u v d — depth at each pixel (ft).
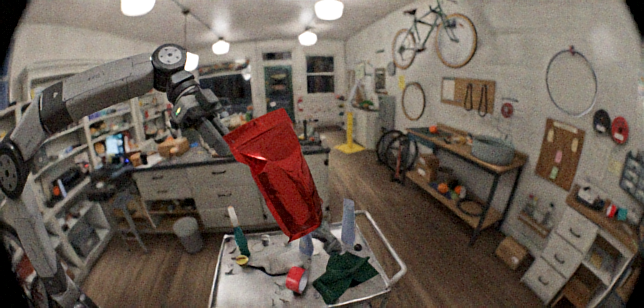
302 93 21.043
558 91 3.103
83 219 4.274
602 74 1.365
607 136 1.564
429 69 8.970
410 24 9.510
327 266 2.420
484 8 4.855
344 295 2.015
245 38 16.178
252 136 1.362
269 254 2.645
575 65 2.253
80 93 0.515
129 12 3.374
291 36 17.539
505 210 5.335
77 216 3.227
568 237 2.153
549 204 3.668
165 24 8.083
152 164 5.169
